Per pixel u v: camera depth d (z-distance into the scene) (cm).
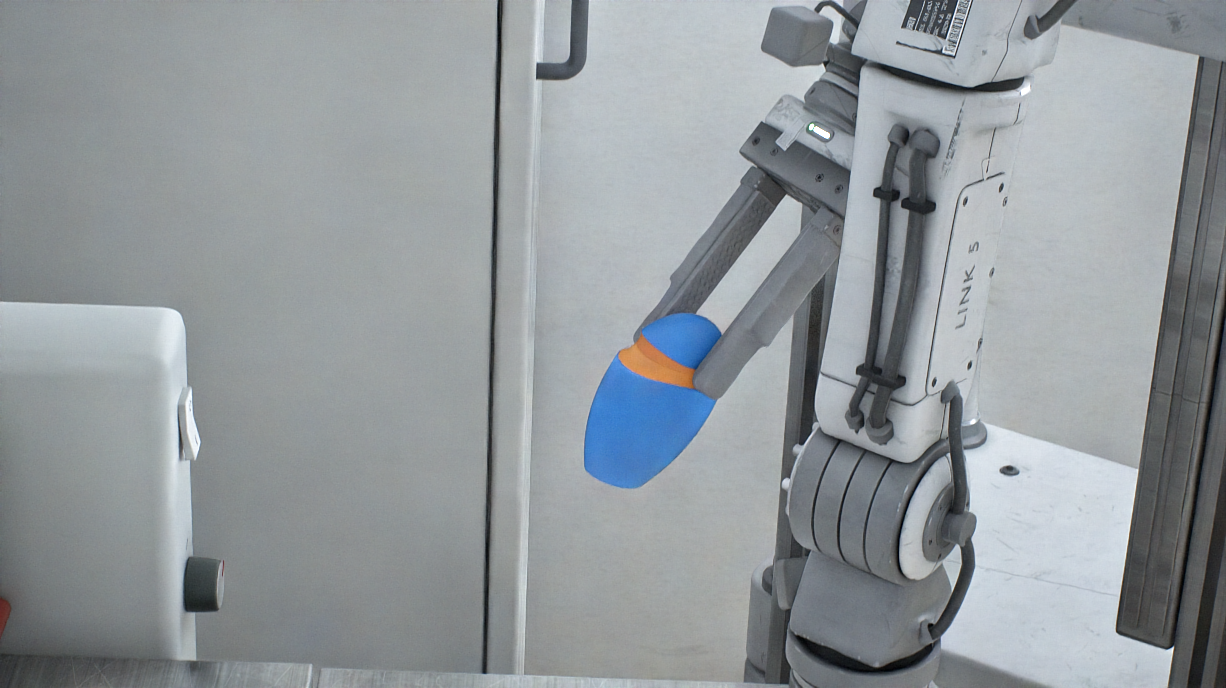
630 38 268.4
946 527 116.2
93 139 206.5
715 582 296.6
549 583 296.6
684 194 275.9
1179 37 137.4
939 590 120.6
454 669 228.1
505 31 202.8
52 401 152.0
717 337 133.7
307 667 159.3
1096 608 209.2
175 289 212.2
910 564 116.1
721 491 291.5
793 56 128.3
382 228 209.9
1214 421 171.1
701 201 276.3
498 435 218.1
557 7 266.9
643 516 292.8
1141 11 138.0
